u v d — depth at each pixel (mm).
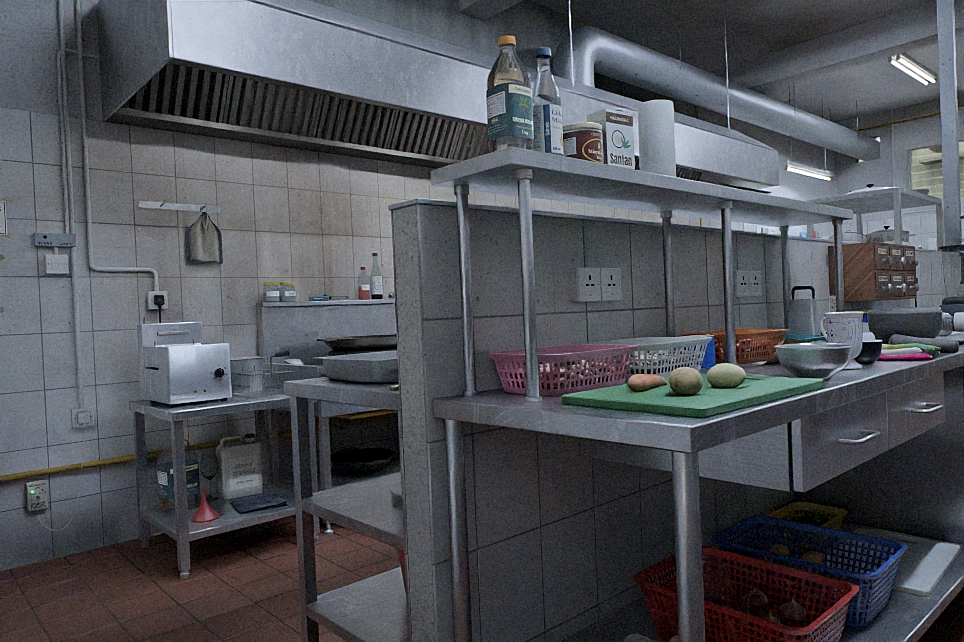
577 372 1402
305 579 1890
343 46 2927
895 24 5669
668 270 1910
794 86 7526
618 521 1801
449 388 1419
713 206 1861
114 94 2999
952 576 1895
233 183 3588
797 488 1223
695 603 970
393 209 1435
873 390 1428
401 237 1421
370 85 3016
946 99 4225
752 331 2065
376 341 3433
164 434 3333
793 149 8274
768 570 1814
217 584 2634
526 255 1263
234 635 2198
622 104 4342
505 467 1524
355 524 1673
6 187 2918
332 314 3869
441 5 4569
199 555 2974
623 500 1818
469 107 3411
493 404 1251
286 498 3182
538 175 1327
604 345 1541
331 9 3231
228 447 3202
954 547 2067
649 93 6212
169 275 3362
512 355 1361
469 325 1399
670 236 1911
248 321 3629
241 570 2773
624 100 4640
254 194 3664
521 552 1554
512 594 1532
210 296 3496
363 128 3910
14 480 2919
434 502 1387
